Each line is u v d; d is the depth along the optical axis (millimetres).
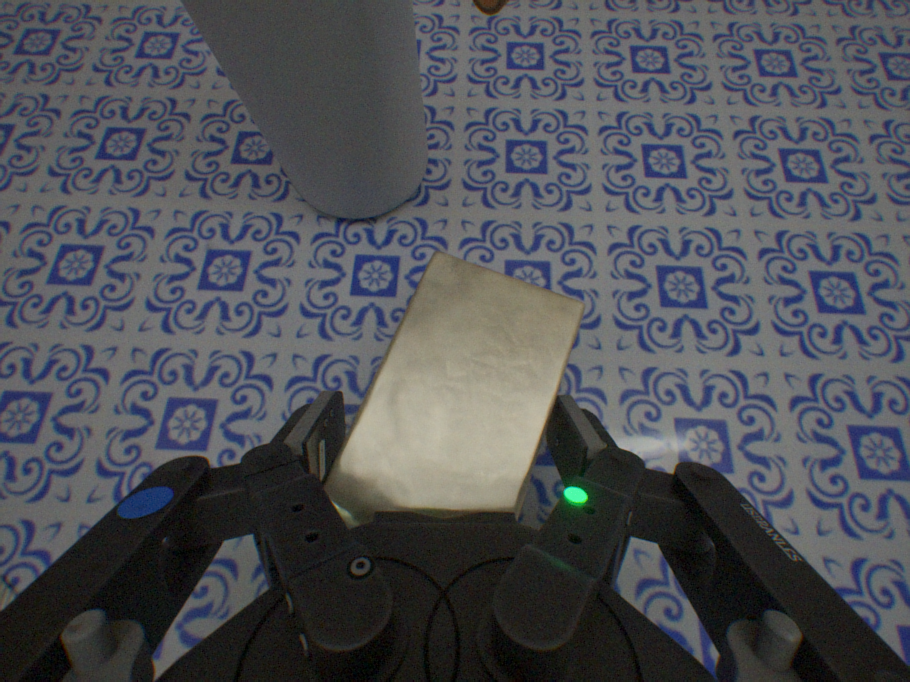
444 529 80
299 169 163
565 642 52
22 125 216
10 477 161
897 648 143
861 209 199
